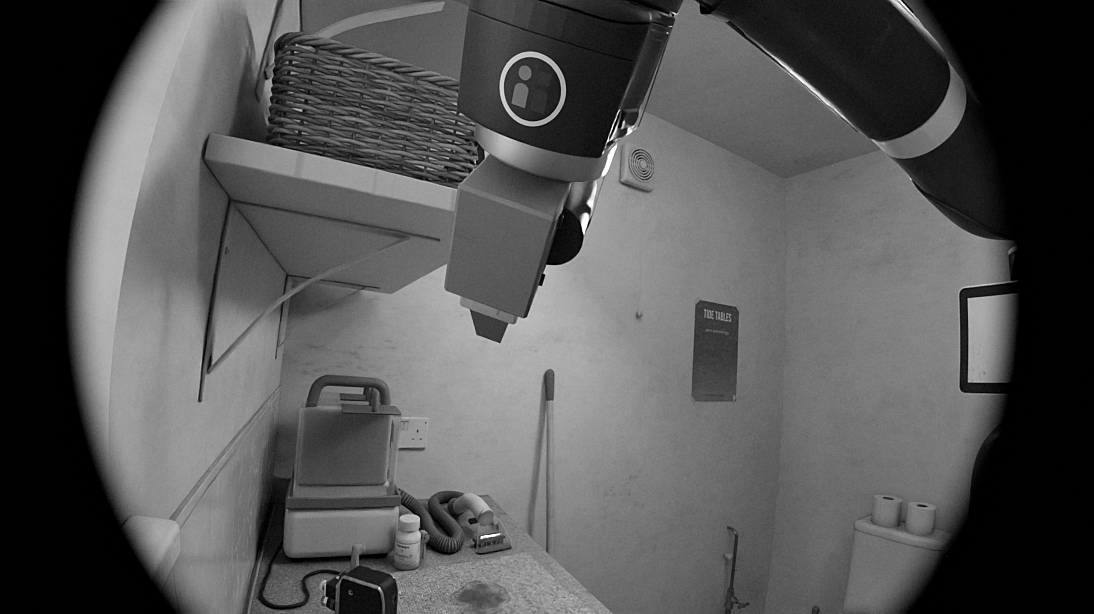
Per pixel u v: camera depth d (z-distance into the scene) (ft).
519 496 4.411
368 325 3.829
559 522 4.613
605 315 5.100
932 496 4.494
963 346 1.809
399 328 3.958
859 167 5.969
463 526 3.418
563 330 4.806
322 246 1.864
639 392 5.267
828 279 6.271
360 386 3.141
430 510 3.546
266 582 2.189
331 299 3.693
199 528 1.118
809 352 6.408
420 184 1.167
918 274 5.093
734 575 5.935
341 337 3.712
